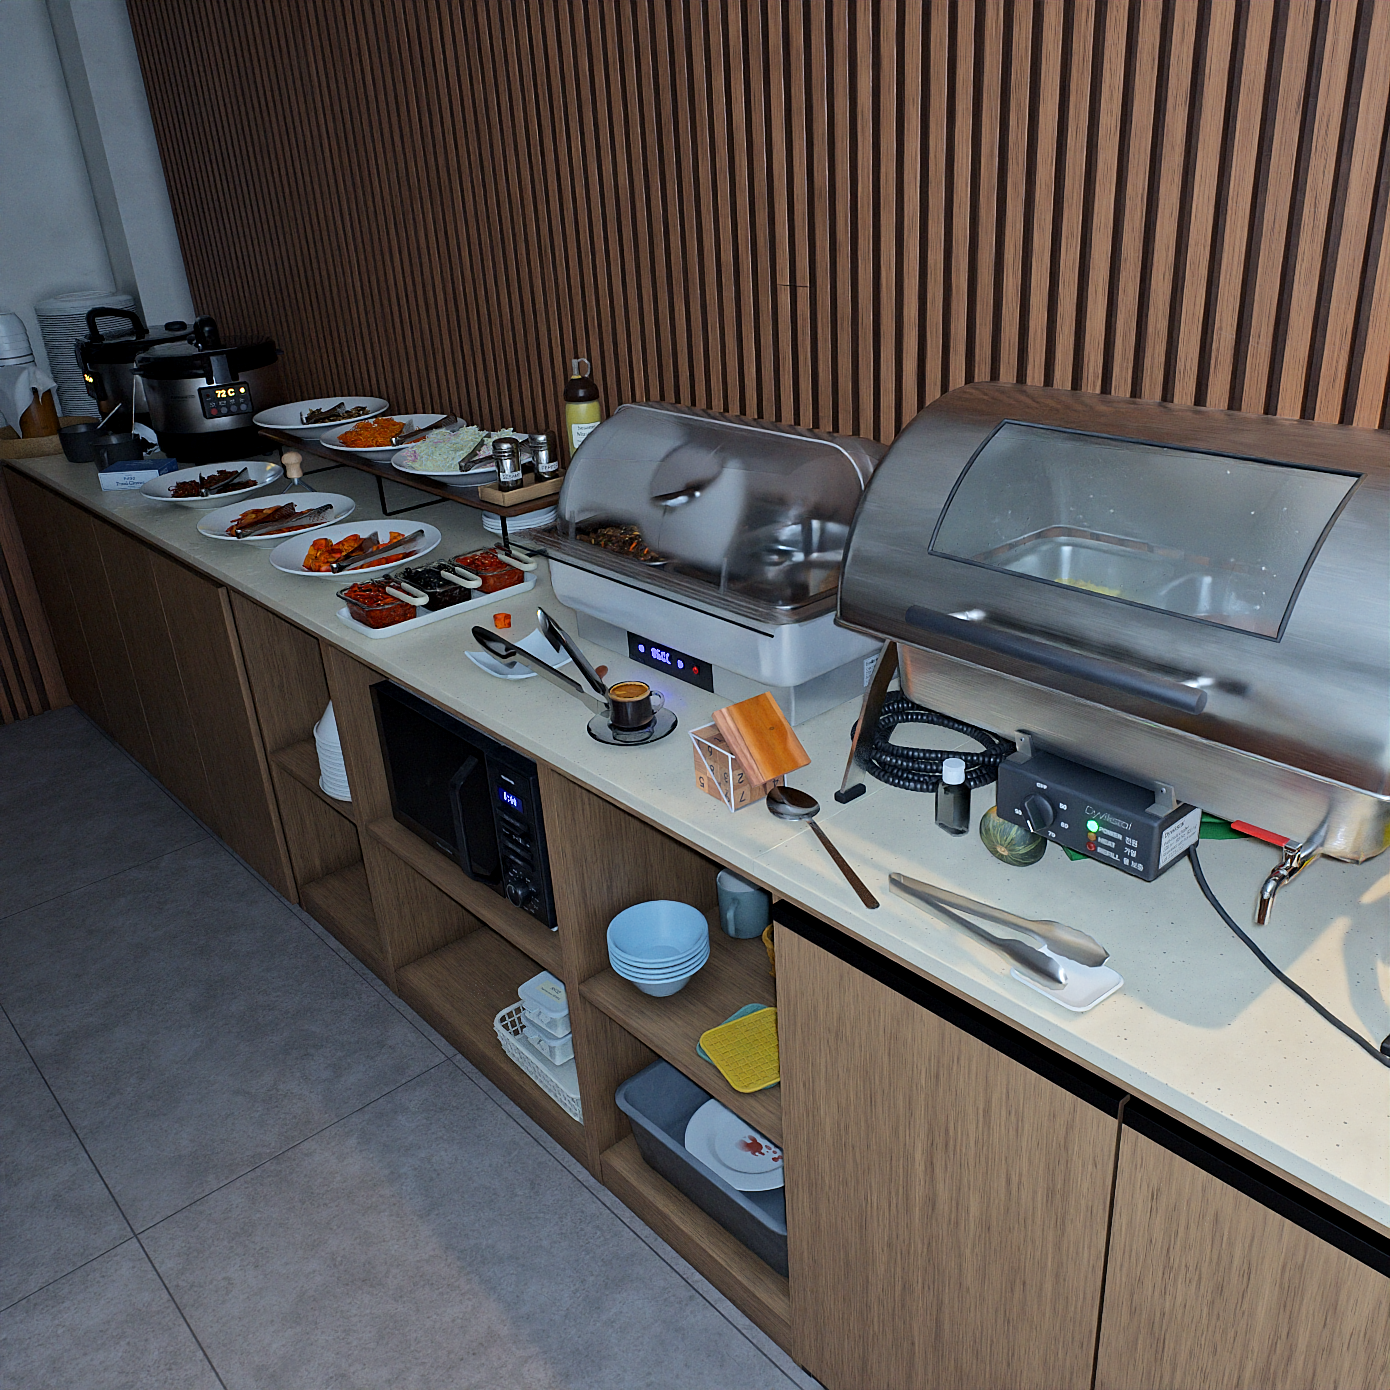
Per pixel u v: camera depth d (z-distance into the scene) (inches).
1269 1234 40.75
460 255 103.72
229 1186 84.84
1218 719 40.67
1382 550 37.89
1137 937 47.83
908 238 68.75
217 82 126.90
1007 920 48.10
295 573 87.75
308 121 115.56
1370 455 40.81
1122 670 40.79
